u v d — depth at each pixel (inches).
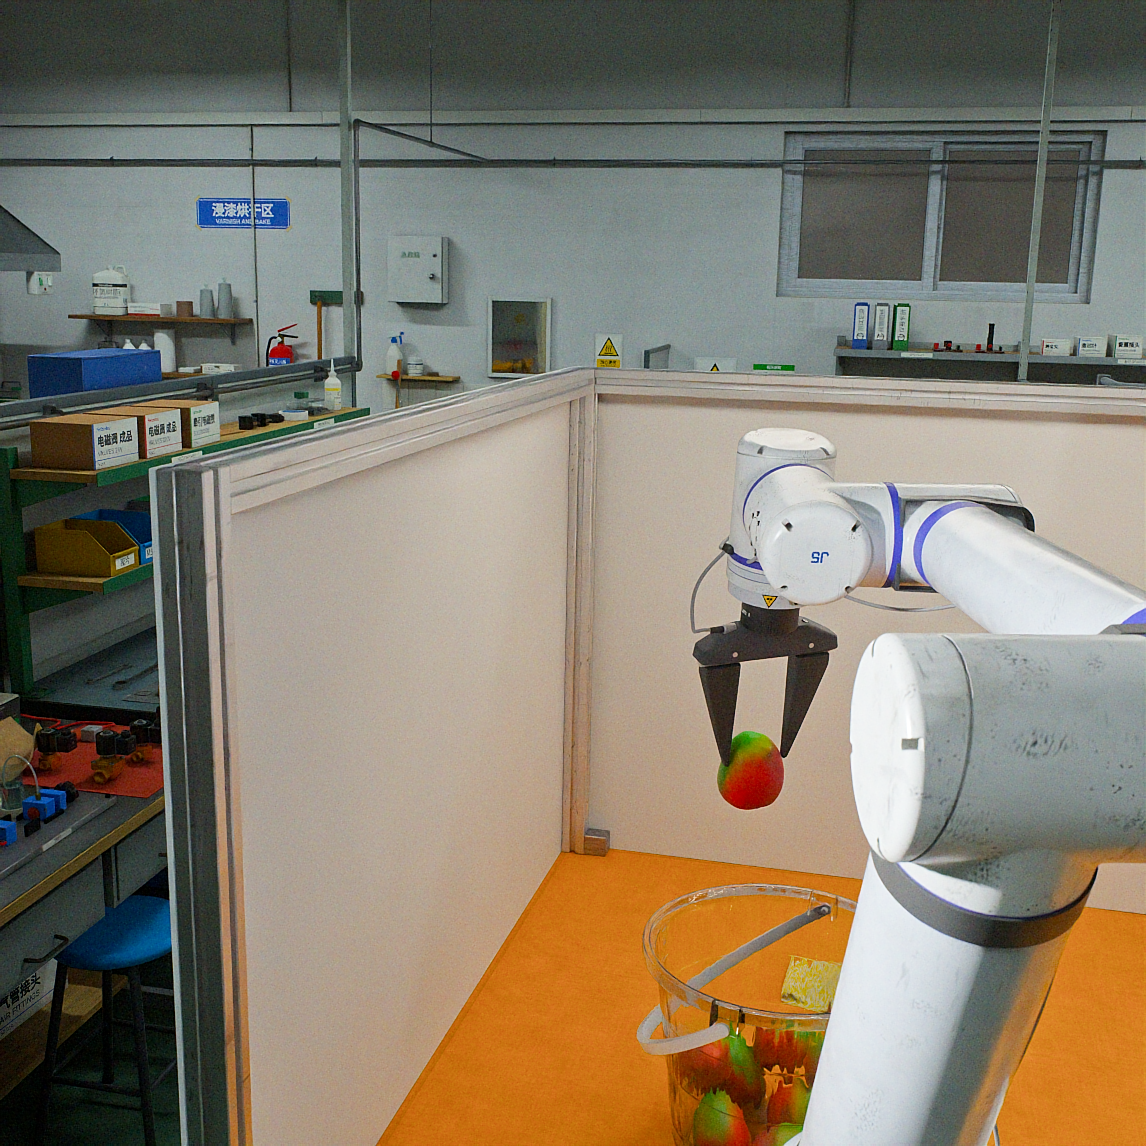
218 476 40.25
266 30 278.53
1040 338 257.07
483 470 70.38
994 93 250.08
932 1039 30.43
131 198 292.90
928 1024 30.21
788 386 83.83
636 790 93.21
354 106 277.67
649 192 267.87
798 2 254.45
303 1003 52.83
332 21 275.07
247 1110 45.11
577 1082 67.11
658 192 267.47
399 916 62.81
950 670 26.30
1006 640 27.30
